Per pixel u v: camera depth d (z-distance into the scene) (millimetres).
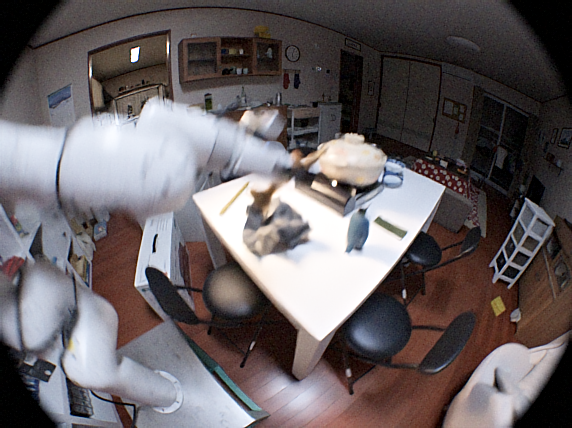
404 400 615
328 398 712
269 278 534
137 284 790
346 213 752
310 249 624
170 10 1191
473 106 2551
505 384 199
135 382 193
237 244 639
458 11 636
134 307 1065
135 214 193
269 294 527
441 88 3019
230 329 1044
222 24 1713
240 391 656
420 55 2908
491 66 1354
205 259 1486
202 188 1520
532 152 1598
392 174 1019
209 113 2192
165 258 945
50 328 97
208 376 368
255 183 976
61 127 1058
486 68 1566
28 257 386
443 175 2229
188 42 1452
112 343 190
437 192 950
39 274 116
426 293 1180
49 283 128
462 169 2172
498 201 2334
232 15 1693
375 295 750
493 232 1660
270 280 529
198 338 974
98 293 1077
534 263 750
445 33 1270
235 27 1835
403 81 3715
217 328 958
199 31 1611
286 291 501
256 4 1599
